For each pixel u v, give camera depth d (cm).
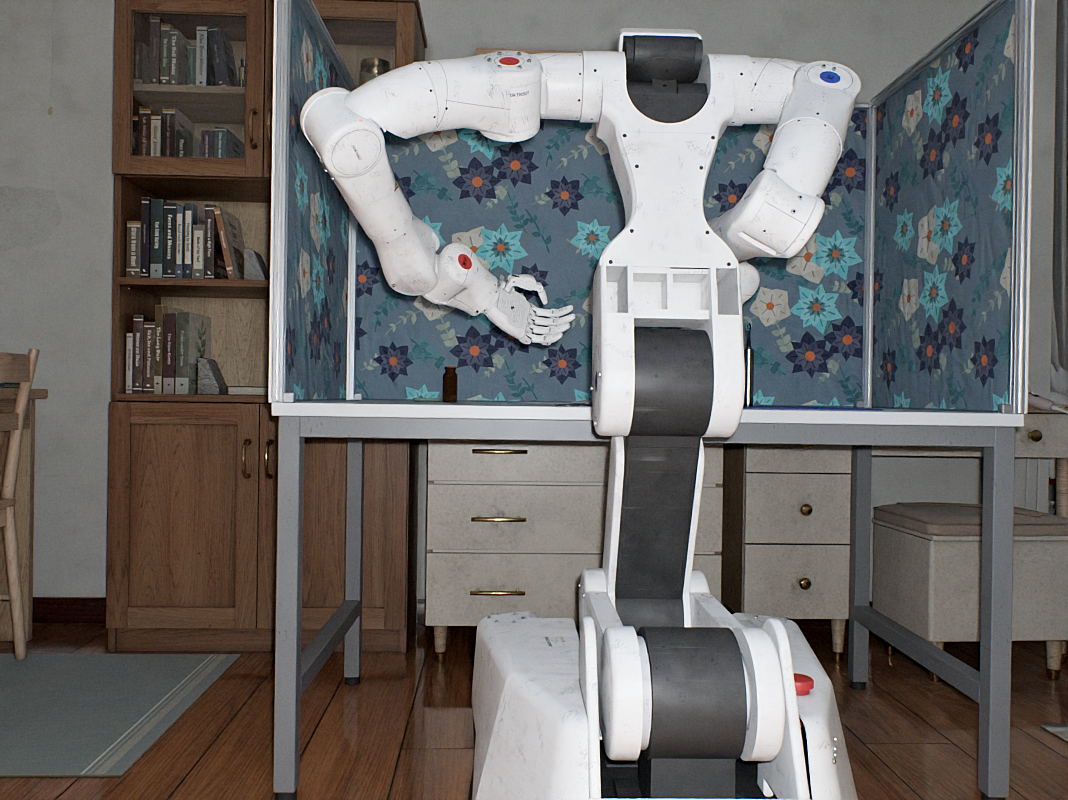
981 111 175.3
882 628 207.2
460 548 238.2
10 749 178.5
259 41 245.9
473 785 122.1
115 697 209.4
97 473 277.9
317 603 248.0
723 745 99.7
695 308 126.5
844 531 243.6
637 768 119.6
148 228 249.9
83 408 277.7
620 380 117.2
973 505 248.6
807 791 98.5
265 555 246.6
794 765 100.0
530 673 116.3
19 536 255.5
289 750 157.6
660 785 101.8
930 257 196.1
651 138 124.6
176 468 246.2
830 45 287.7
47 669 229.4
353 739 187.4
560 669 118.2
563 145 227.3
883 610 252.5
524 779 106.0
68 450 277.5
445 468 237.9
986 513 162.3
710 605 128.4
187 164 245.2
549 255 227.4
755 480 242.5
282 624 157.5
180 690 215.0
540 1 283.5
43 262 276.9
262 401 246.3
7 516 235.7
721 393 117.7
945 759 181.7
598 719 101.7
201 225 251.0
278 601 157.5
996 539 159.9
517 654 124.7
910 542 238.3
